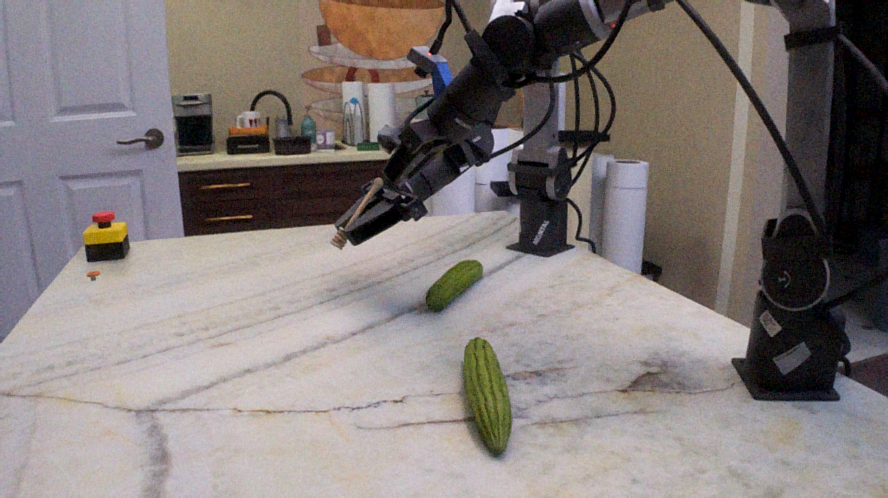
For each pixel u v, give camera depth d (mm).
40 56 1771
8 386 583
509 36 624
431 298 791
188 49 2803
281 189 2540
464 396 587
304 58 2969
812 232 510
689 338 708
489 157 870
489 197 2007
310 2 2907
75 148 1882
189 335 728
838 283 3318
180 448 494
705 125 2010
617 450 493
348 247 1117
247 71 2909
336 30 2977
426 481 459
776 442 489
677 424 527
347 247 1117
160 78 1931
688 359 654
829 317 537
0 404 546
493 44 635
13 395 565
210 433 519
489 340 715
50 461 463
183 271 980
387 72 3103
